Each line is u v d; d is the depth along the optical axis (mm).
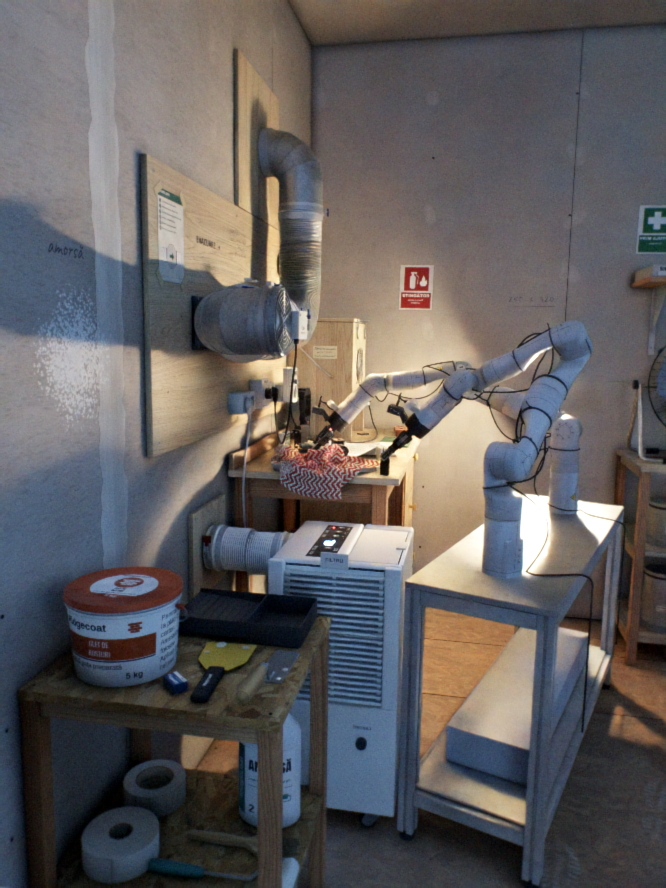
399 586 1647
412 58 2989
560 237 2973
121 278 1477
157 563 1714
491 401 2435
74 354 1314
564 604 1587
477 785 1742
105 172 1394
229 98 2073
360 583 1664
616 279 2953
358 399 2470
